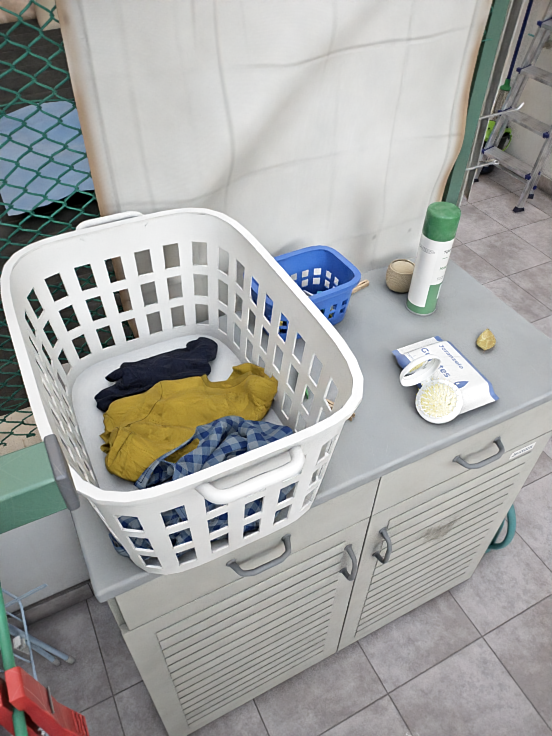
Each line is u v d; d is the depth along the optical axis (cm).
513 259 306.6
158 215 100.0
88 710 152.5
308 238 130.2
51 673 158.7
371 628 161.2
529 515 196.8
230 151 104.1
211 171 105.4
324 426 67.2
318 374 110.5
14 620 162.6
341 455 97.0
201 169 104.8
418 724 151.7
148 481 89.9
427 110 122.9
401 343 117.2
